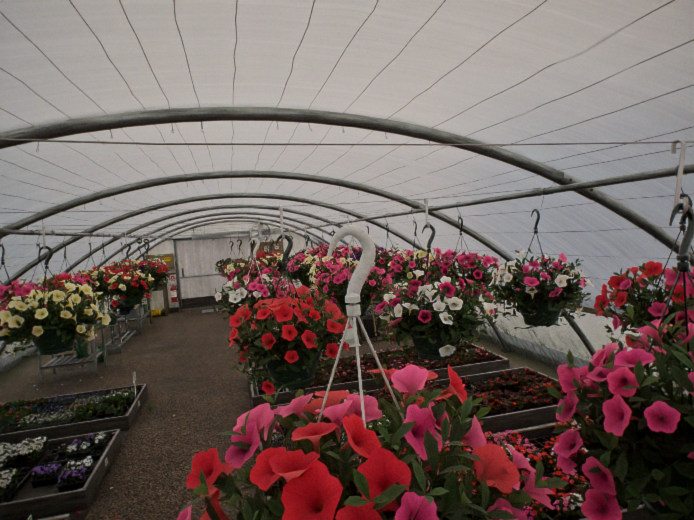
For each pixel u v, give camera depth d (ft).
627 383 2.959
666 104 5.151
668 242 8.690
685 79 4.588
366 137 8.690
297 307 6.456
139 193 14.877
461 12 4.029
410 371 2.599
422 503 1.820
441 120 7.228
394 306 7.441
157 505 11.611
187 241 44.627
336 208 20.630
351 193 16.256
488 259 11.363
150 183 12.761
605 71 4.743
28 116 6.000
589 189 8.235
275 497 2.617
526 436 12.972
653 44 4.142
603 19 3.876
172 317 41.301
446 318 6.964
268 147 10.009
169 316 42.007
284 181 15.723
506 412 14.507
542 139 7.070
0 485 11.616
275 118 7.025
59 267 22.691
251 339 6.815
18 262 16.868
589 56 4.475
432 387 17.224
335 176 13.691
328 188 16.204
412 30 4.420
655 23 3.838
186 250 44.634
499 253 15.216
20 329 9.211
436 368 19.600
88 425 16.207
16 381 24.122
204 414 17.479
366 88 6.087
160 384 21.669
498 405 14.752
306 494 1.856
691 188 6.977
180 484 12.535
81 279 14.688
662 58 4.326
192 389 20.569
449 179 10.787
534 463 11.481
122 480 12.994
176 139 8.643
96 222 17.965
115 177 11.287
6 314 8.854
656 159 6.572
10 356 25.936
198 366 24.309
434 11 4.042
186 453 14.352
